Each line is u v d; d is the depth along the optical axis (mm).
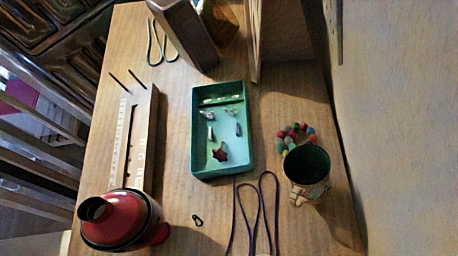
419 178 131
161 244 373
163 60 506
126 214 297
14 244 921
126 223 295
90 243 305
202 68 479
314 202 389
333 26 270
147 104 439
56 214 1064
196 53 453
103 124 449
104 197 301
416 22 102
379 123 186
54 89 730
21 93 1170
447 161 99
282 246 373
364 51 189
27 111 1102
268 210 393
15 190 1227
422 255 149
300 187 324
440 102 96
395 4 119
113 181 385
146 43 523
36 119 1147
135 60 506
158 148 432
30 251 912
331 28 286
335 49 286
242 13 557
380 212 244
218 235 378
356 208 439
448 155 97
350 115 311
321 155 345
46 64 696
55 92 736
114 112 459
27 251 912
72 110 915
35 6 630
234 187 403
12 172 566
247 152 427
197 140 432
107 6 750
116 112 459
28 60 664
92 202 291
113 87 480
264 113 460
